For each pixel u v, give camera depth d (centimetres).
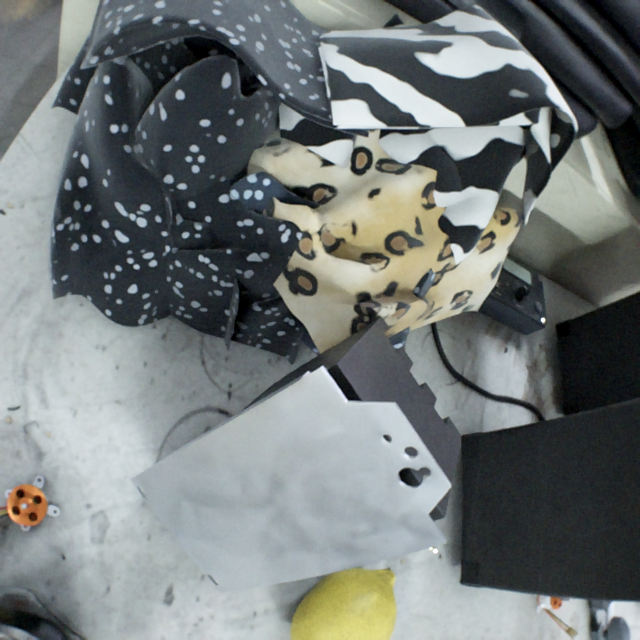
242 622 28.3
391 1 38.1
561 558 29.1
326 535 20.2
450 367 47.3
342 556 20.2
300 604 28.7
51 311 29.5
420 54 22.5
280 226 26.1
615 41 35.2
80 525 25.6
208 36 18.1
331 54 22.9
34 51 117.0
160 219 26.8
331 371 19.0
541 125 23.9
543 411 54.3
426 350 47.1
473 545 37.5
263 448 19.9
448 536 40.1
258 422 19.6
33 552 23.2
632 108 43.9
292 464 19.6
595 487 28.7
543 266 65.5
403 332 33.5
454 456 23.5
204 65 18.7
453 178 27.7
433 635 35.3
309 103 21.6
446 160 27.2
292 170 26.7
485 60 21.7
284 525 21.0
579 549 28.0
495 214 29.2
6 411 25.6
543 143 24.2
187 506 23.6
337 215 25.8
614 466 27.8
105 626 23.6
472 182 28.1
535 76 20.8
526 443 35.9
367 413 17.3
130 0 18.9
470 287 34.0
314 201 27.6
